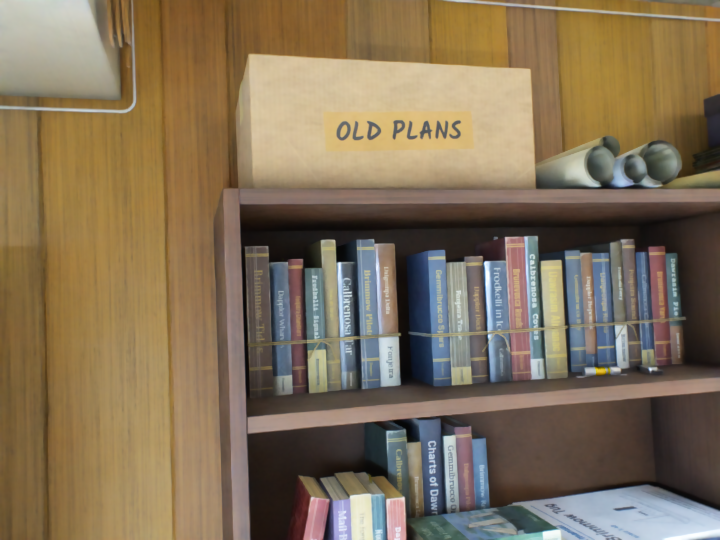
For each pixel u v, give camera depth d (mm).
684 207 968
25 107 978
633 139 1262
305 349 911
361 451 1073
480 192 827
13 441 964
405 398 822
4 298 971
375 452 1004
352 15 1131
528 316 948
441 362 917
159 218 1032
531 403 831
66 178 1001
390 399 819
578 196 863
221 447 979
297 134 806
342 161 818
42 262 989
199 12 1065
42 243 990
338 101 821
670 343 1066
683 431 1138
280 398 866
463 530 859
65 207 998
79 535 980
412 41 1157
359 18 1134
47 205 992
